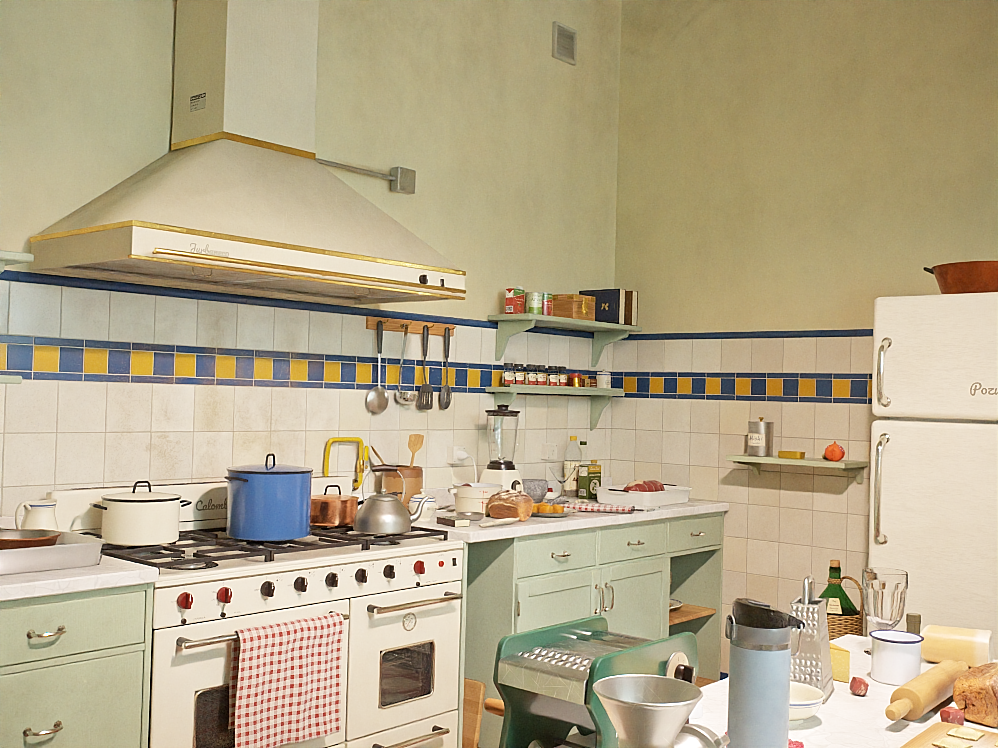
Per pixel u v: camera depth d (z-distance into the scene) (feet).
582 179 16.313
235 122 10.452
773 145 15.219
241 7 10.493
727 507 15.360
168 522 9.839
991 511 11.016
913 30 13.953
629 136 16.864
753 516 15.210
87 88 10.329
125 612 8.395
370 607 10.262
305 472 10.428
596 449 16.604
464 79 14.320
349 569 10.120
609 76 16.820
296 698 9.342
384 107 13.239
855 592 14.194
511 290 14.483
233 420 11.595
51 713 7.952
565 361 15.995
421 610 10.845
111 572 8.264
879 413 11.832
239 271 9.450
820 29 14.807
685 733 3.703
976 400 11.149
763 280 15.253
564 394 15.983
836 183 14.580
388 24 13.277
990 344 11.075
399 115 13.431
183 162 10.086
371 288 10.646
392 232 11.223
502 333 14.722
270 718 9.160
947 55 13.655
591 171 16.484
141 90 10.759
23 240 9.874
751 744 4.556
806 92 14.913
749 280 15.399
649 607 13.932
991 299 11.083
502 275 14.936
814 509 14.610
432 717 10.993
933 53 13.773
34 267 9.799
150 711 8.683
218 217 9.454
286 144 10.917
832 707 6.048
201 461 11.291
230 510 10.329
